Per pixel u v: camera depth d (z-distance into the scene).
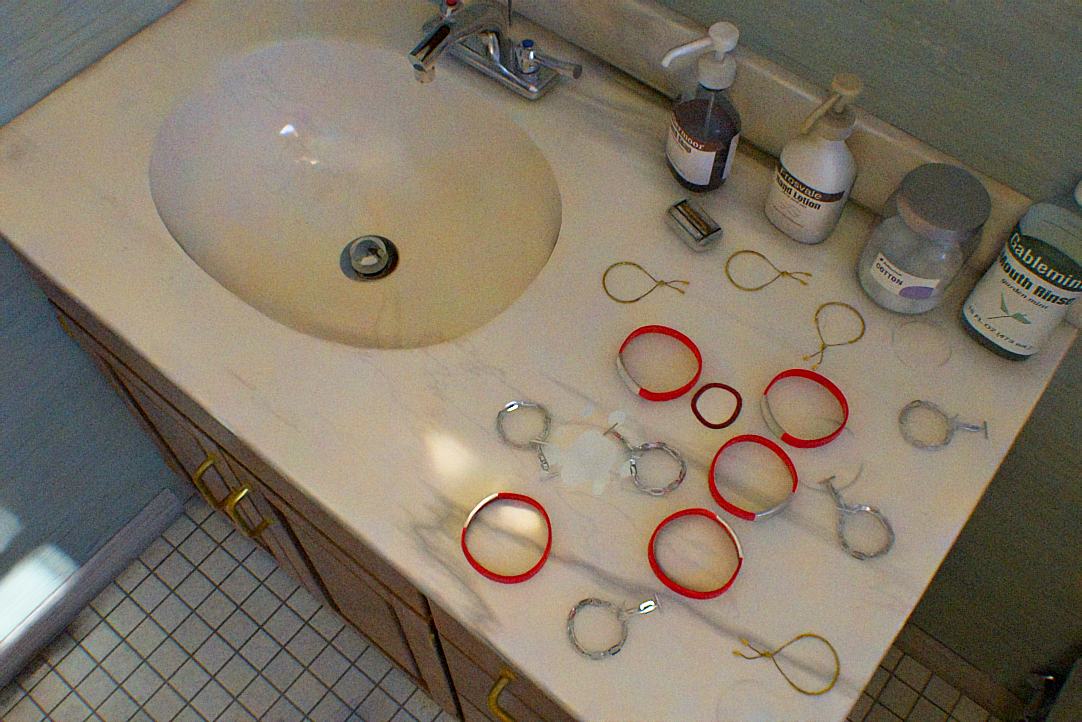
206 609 1.570
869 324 0.860
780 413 0.814
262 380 0.825
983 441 0.802
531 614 0.726
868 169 0.893
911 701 1.505
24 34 0.941
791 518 0.766
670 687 0.699
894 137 0.854
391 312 1.021
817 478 0.784
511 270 1.030
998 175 0.830
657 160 0.956
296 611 1.571
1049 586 1.191
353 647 1.542
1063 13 0.695
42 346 1.195
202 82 1.011
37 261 0.890
